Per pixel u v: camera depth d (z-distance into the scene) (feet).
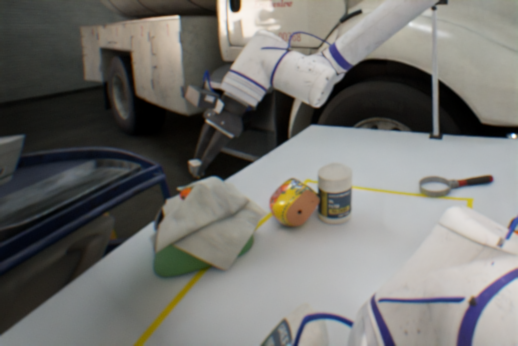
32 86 17.998
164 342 1.689
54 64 18.378
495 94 5.073
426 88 6.012
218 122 2.360
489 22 6.219
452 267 0.726
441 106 5.659
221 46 8.582
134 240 2.296
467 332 0.581
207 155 2.268
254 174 3.788
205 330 1.659
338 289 1.872
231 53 8.435
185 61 8.620
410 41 5.672
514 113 4.960
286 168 3.974
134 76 10.368
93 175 3.255
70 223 2.450
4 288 2.892
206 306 1.745
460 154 4.283
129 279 2.030
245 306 1.701
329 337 1.527
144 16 13.700
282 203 2.657
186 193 2.240
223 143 2.332
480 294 0.607
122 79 11.023
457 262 0.729
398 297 0.743
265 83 2.538
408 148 4.535
